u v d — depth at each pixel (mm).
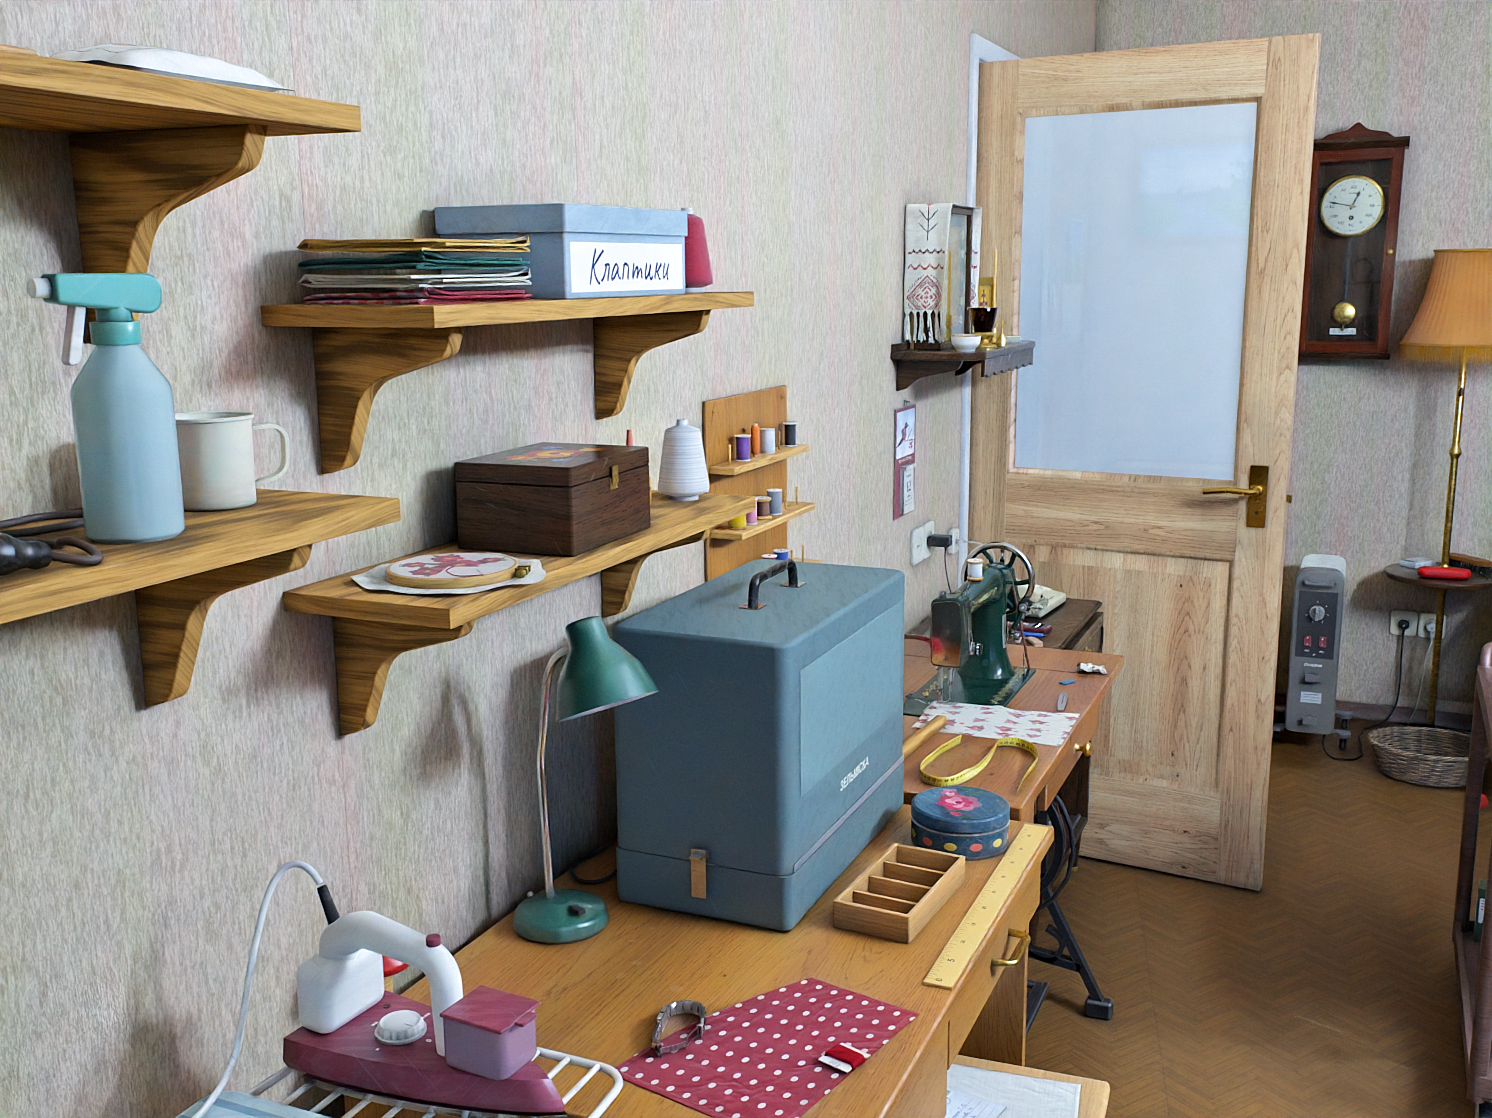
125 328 1011
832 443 2816
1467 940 3056
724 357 2323
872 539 3087
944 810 1956
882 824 2033
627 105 1973
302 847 1470
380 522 1200
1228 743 3544
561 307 1476
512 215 1527
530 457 1631
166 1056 1321
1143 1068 2806
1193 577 3518
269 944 1436
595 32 1881
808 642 1707
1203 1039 2909
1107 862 3770
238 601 1360
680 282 1742
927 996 1573
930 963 1647
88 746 1213
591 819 2027
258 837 1409
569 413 1891
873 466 3057
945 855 1867
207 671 1331
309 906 1487
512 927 1748
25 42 1110
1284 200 3258
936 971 1620
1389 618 4851
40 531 1063
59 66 884
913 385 3277
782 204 2497
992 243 3617
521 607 1817
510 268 1493
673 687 1721
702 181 2203
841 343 2821
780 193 2486
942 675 2577
